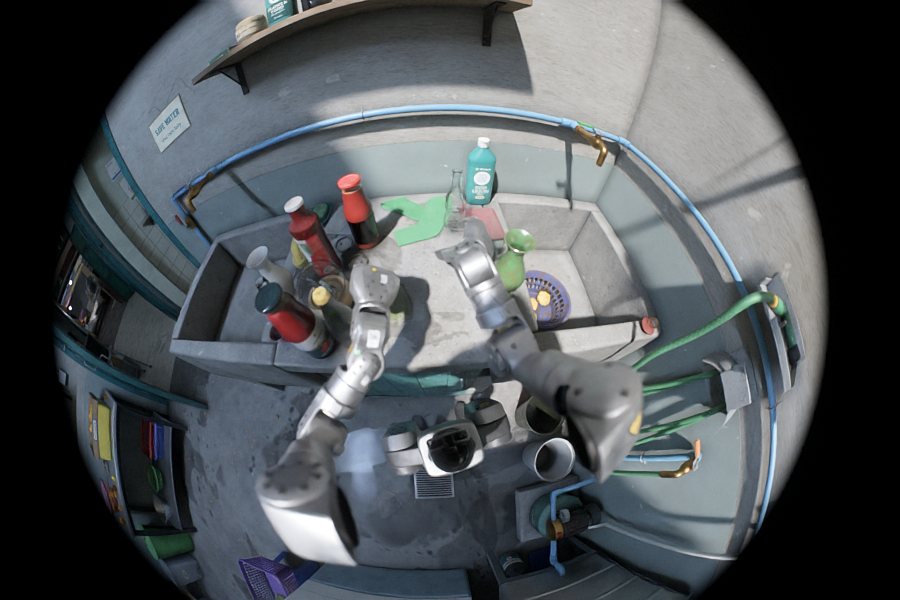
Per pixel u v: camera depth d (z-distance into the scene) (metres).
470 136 0.586
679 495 0.260
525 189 0.763
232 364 0.493
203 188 0.520
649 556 0.210
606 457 0.112
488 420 0.496
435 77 0.413
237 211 0.678
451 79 0.420
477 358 0.483
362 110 0.463
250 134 0.433
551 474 0.812
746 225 0.160
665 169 0.384
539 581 0.391
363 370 0.304
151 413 0.701
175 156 0.331
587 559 0.424
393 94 0.449
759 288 0.113
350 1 0.130
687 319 0.401
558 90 0.415
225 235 0.732
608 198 0.699
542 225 0.848
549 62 0.338
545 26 0.234
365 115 0.470
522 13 0.212
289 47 0.236
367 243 0.607
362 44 0.296
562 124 0.488
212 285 0.700
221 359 0.464
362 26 0.246
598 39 0.216
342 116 0.463
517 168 0.684
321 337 0.421
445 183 0.742
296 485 0.113
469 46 0.327
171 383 1.063
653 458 0.418
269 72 0.280
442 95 0.464
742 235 0.180
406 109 0.471
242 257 0.842
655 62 0.182
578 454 0.161
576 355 0.524
